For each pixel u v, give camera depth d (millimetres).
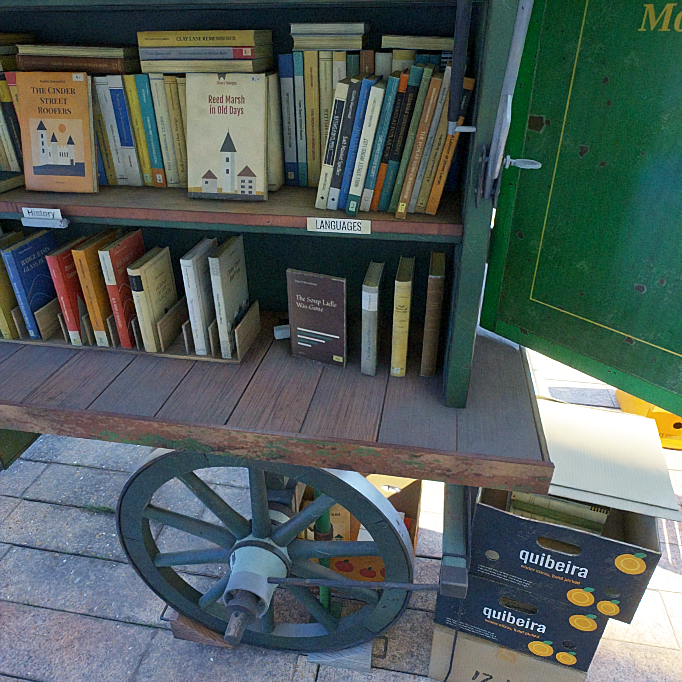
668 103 832
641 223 921
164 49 975
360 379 1118
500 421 997
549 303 1112
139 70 1058
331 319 1107
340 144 896
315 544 1468
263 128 960
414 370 1146
